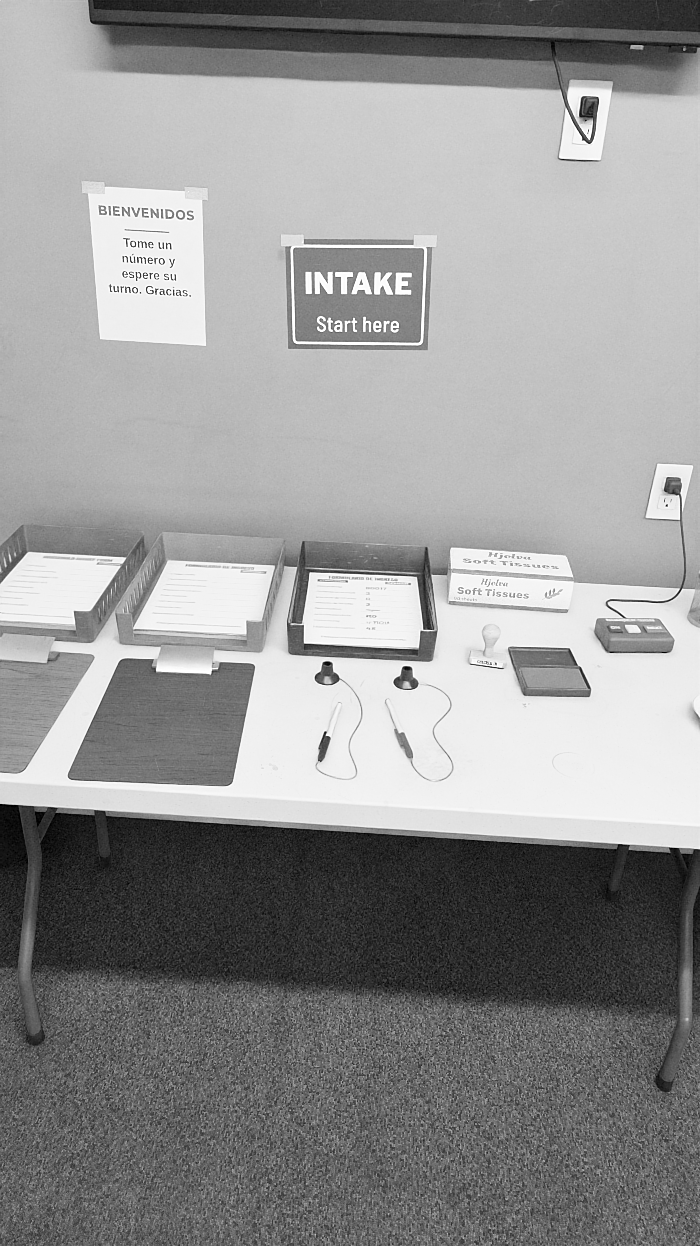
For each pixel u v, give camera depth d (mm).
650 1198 1461
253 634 1495
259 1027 1713
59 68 1452
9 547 1741
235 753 1265
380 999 1778
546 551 1819
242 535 1838
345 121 1466
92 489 1807
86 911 1948
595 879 2089
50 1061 1635
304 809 1197
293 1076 1627
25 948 1583
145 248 1578
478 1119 1568
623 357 1624
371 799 1193
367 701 1398
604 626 1577
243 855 2115
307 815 1201
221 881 2040
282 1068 1640
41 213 1560
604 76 1416
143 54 1436
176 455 1762
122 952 1856
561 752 1300
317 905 1987
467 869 2102
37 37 1432
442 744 1307
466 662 1513
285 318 1623
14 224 1571
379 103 1451
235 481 1782
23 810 1542
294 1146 1515
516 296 1584
